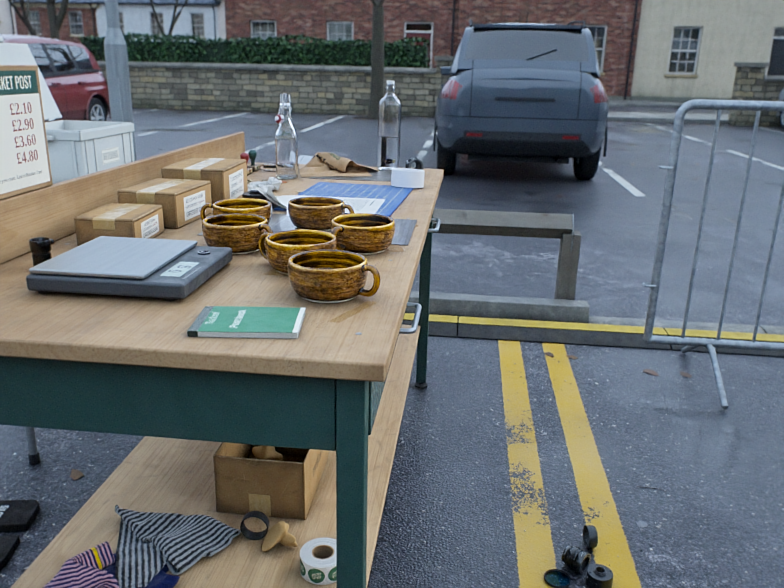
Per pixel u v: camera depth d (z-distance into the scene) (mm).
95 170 2660
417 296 3581
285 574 1382
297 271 1103
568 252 3549
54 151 2576
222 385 973
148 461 1760
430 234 2603
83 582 1284
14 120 1314
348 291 1110
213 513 1563
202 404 986
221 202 1594
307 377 954
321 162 2504
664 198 2720
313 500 1617
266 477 1523
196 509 1576
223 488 1547
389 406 2069
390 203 1910
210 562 1411
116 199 1702
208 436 1001
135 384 989
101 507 1576
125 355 937
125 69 5734
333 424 972
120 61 5686
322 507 1593
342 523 1014
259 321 1010
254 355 917
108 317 1039
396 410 2046
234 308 1060
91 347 939
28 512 1945
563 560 1802
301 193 2029
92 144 2629
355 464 982
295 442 988
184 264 1196
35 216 1385
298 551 1448
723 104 2585
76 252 1218
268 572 1386
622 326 3379
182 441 1856
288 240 1340
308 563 1353
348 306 1107
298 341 964
